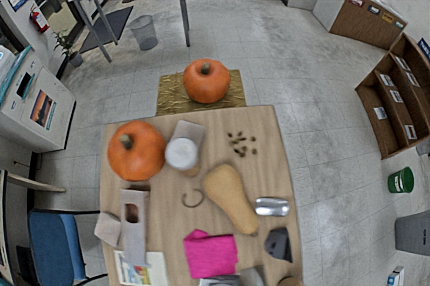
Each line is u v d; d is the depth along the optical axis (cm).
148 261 44.0
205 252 43.8
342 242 107.5
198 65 99.5
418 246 63.7
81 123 146.9
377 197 118.8
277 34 191.8
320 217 116.8
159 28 197.0
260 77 163.3
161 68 168.4
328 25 198.7
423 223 66.2
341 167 130.9
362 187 123.5
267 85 159.9
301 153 135.9
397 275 74.5
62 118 130.5
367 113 150.5
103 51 157.4
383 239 102.5
